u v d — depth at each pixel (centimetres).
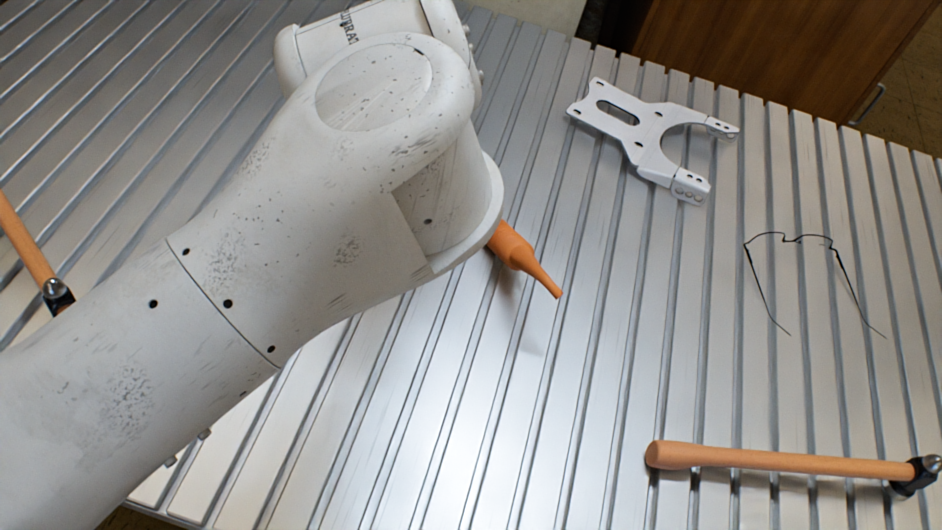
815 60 146.7
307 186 28.6
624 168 92.0
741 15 144.0
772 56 148.7
